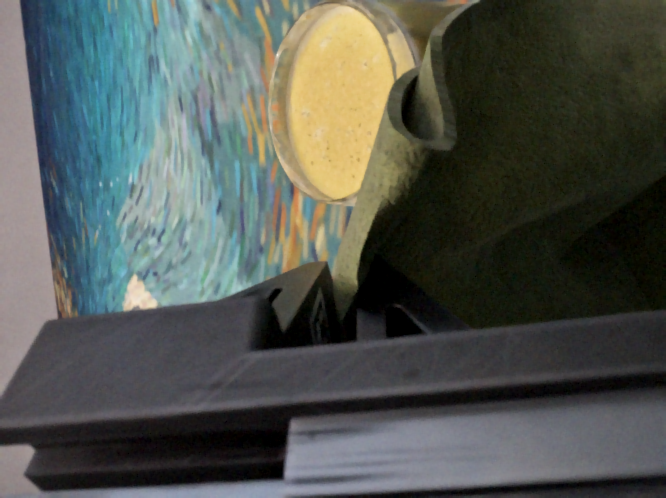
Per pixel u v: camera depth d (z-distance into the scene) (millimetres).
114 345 63
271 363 56
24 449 1179
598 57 130
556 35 129
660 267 202
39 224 1138
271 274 412
